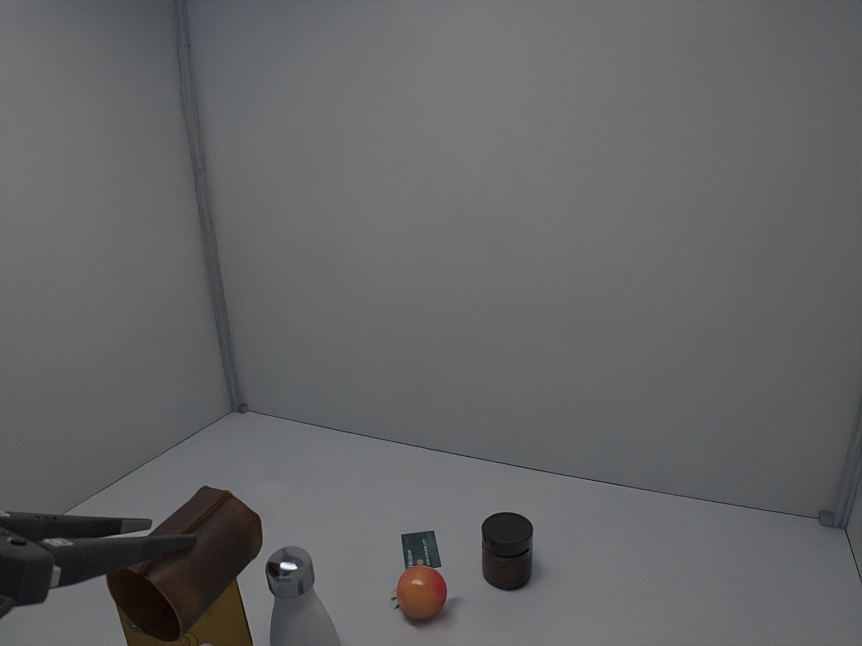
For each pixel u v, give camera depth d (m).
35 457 0.898
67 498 0.957
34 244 0.870
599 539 0.851
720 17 0.712
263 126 1.075
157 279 1.108
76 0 0.876
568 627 0.693
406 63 0.918
